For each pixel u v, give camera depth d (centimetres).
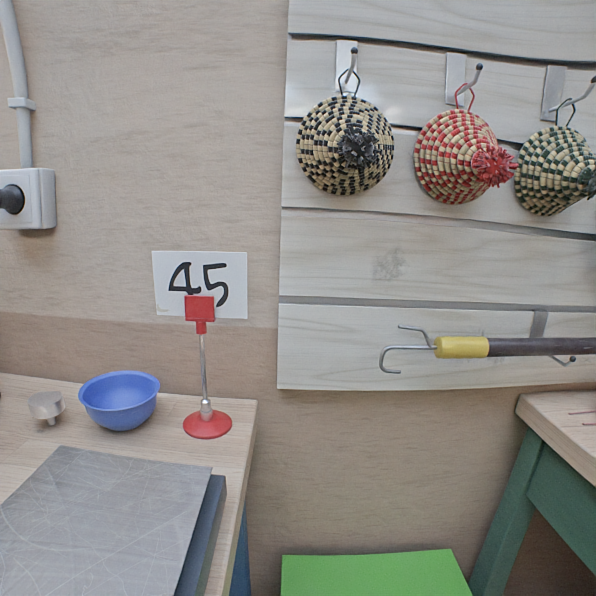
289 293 42.4
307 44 35.0
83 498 20.8
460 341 38.4
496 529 50.6
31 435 33.3
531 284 41.8
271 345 46.2
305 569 49.4
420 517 54.6
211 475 26.8
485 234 40.3
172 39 36.5
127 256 43.4
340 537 55.7
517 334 43.6
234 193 41.4
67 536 17.7
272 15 35.8
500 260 41.1
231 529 25.1
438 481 52.4
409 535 55.8
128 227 42.5
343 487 52.4
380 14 34.0
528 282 41.8
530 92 35.7
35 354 47.2
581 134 34.2
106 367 47.4
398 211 39.9
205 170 40.7
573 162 31.1
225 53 37.1
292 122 38.5
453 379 45.2
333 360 44.5
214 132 39.6
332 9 33.9
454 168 32.8
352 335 43.7
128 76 37.6
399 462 51.1
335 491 52.6
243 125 39.4
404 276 41.8
